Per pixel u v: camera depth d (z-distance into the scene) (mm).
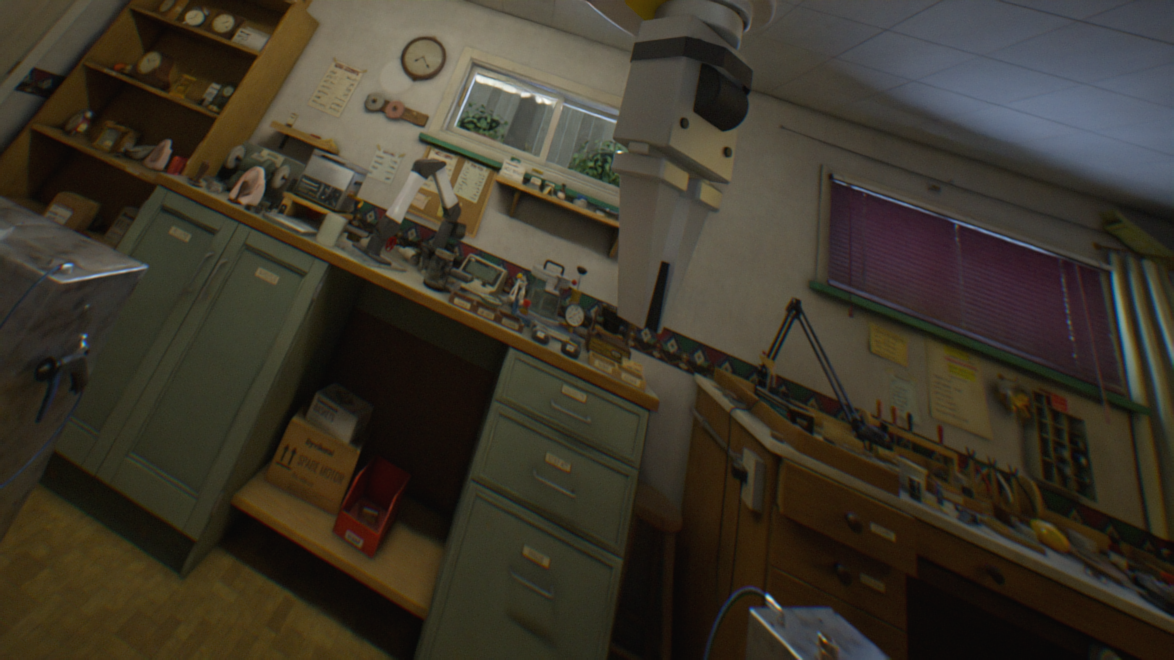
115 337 1530
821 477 1237
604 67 2515
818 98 2236
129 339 1526
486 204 2197
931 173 2204
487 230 2157
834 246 2038
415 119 2399
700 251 2085
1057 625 1167
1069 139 1790
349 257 1633
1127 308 1888
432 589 1359
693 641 1387
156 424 1420
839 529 1190
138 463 1374
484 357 1900
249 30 2438
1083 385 1764
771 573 1184
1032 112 1721
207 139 2103
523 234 2144
